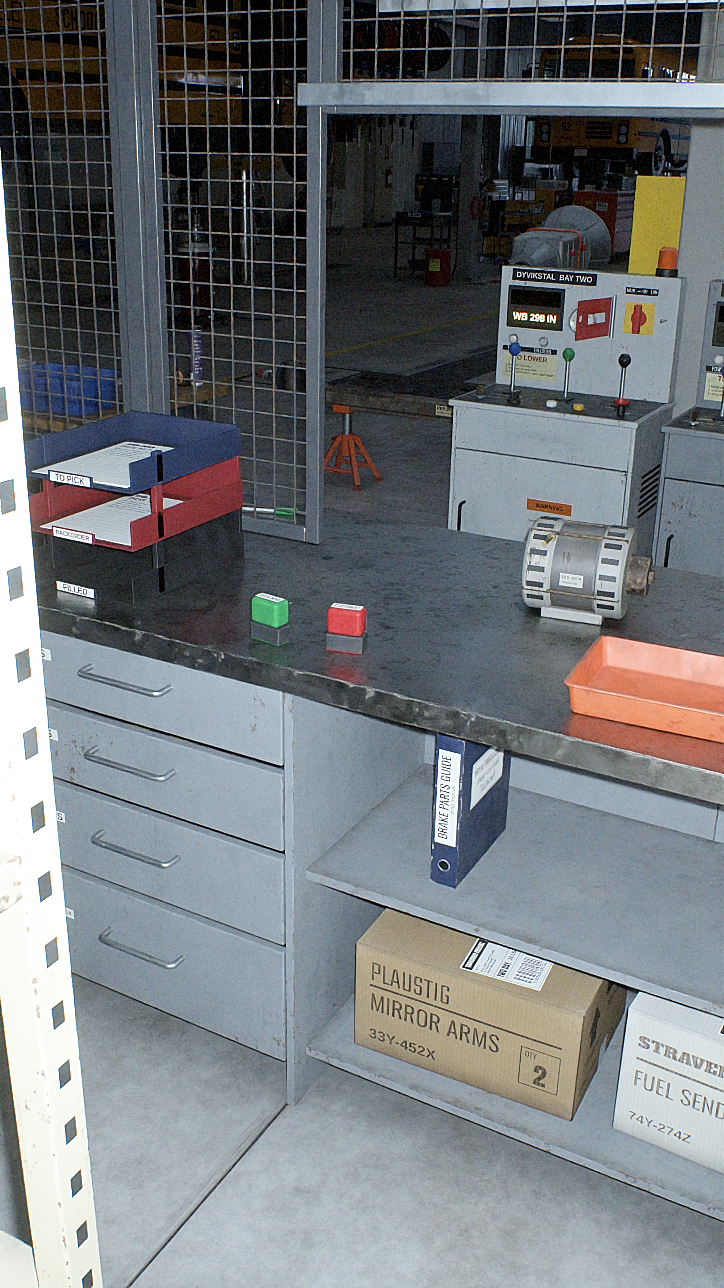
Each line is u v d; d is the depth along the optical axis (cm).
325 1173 217.9
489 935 201.0
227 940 226.8
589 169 2182.8
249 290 1554.5
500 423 391.8
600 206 2015.1
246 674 197.2
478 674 191.4
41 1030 77.8
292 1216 208.8
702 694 185.1
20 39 1103.1
